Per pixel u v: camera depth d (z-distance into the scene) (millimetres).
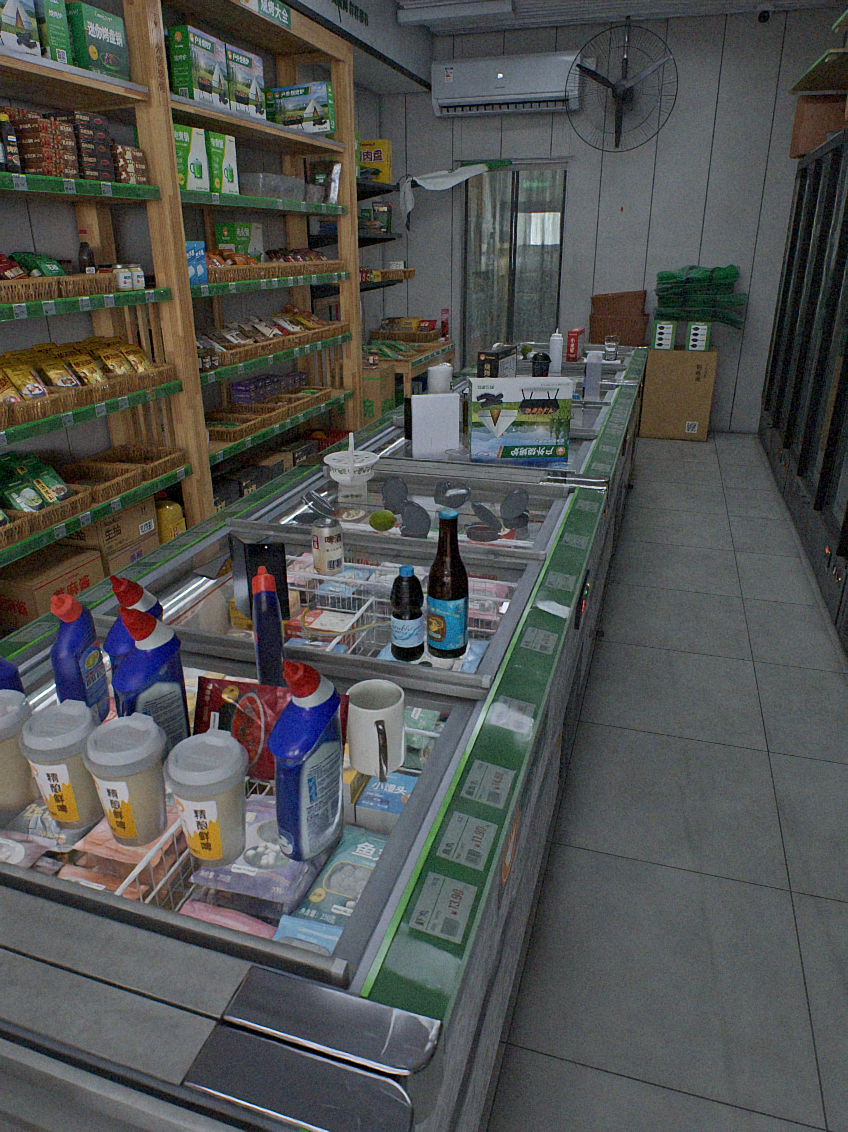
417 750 1382
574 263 6366
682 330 6301
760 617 3274
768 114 5561
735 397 6367
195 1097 633
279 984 726
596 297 6068
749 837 2059
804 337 4390
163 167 3094
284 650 1194
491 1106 1413
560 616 1473
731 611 3331
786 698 2689
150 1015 698
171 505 3567
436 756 1105
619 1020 1572
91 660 1141
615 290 6346
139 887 1057
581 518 1985
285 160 4919
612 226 6171
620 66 5371
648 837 2066
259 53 4540
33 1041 679
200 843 886
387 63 5224
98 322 3465
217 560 1715
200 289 3494
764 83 5497
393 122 6384
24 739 917
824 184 4509
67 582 2963
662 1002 1608
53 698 1359
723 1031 1544
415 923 800
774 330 5945
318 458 2530
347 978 753
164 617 1656
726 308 5986
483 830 935
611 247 6232
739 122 5636
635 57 5684
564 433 2541
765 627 3189
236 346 4088
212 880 1119
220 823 878
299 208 4305
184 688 1041
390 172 5817
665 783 2274
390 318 6905
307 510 2298
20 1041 686
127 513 3269
